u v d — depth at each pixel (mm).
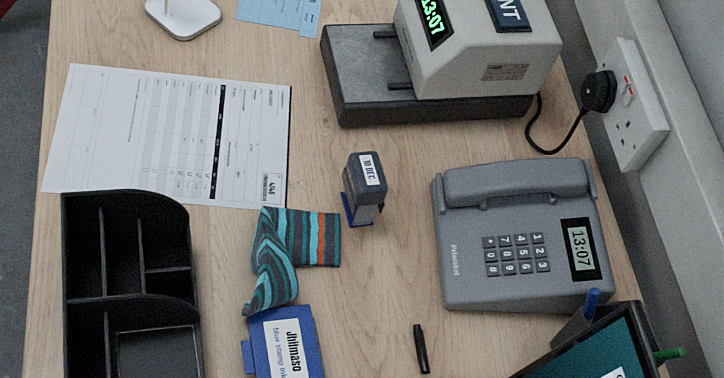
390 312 1030
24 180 1878
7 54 2057
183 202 1061
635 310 822
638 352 809
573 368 880
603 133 1243
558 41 1104
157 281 962
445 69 1102
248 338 979
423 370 986
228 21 1241
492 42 1080
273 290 964
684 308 1054
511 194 1075
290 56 1226
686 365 1052
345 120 1152
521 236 1064
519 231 1072
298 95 1189
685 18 1041
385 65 1181
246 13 1255
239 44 1221
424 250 1087
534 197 1097
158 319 892
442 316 1040
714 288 914
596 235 1059
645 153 1024
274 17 1261
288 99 1181
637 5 1084
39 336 936
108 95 1130
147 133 1108
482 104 1186
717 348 911
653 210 1027
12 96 1993
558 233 1065
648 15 1077
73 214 919
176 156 1096
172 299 863
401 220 1106
